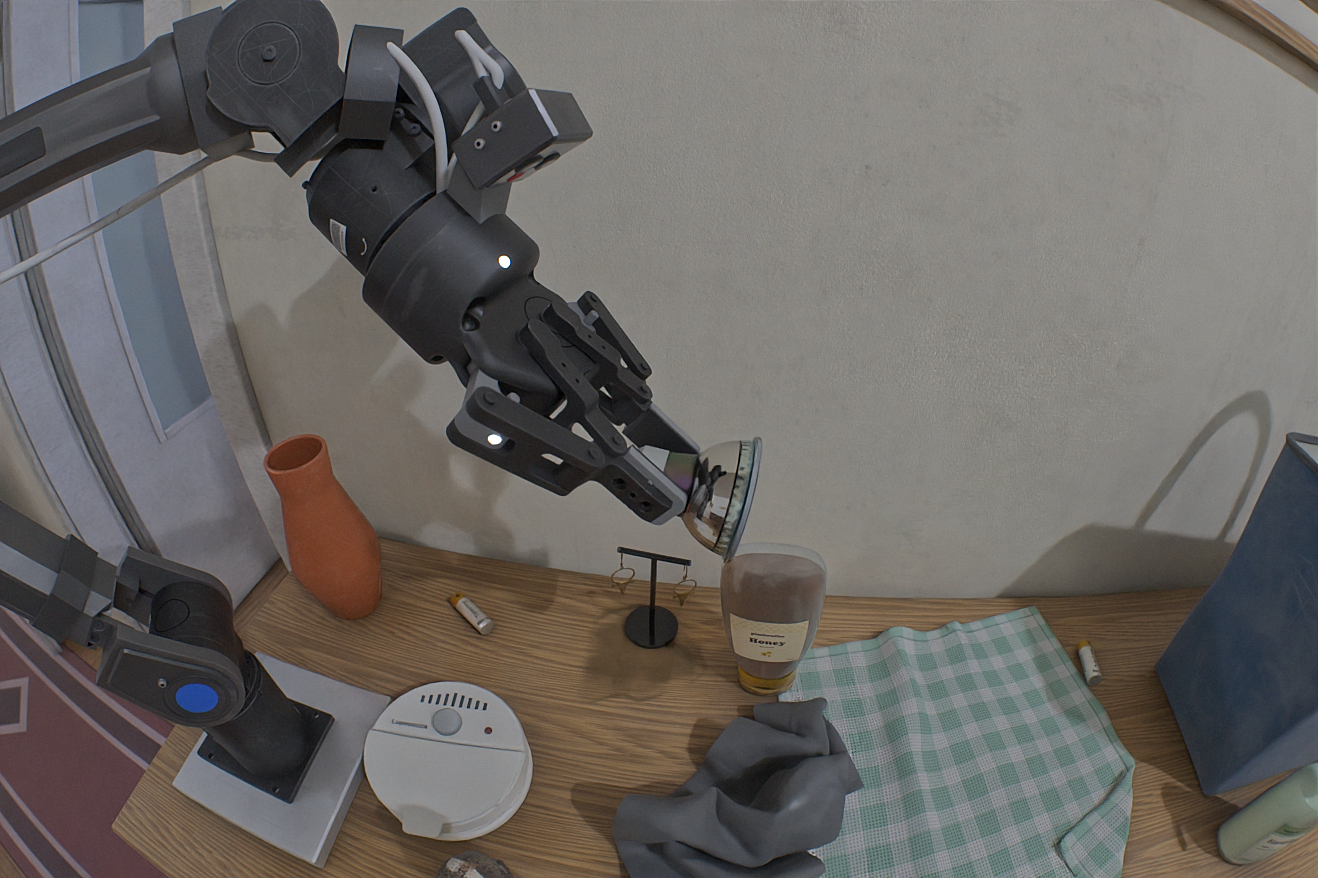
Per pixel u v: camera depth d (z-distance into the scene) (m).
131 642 0.175
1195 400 0.354
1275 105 0.218
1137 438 0.382
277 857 0.230
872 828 0.286
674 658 0.423
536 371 0.224
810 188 0.334
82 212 0.737
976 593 0.489
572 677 0.403
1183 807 0.233
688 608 0.472
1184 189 0.278
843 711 0.373
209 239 0.391
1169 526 0.422
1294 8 0.166
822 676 0.404
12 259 0.587
